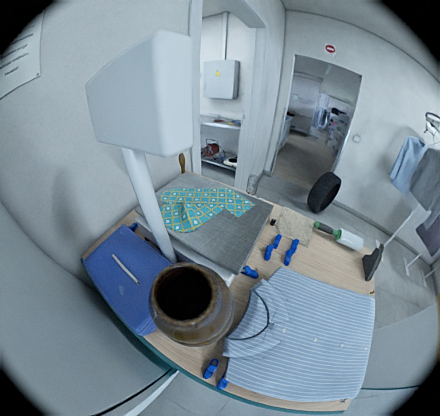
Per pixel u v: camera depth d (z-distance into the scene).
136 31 0.169
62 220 0.277
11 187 0.109
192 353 0.221
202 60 1.644
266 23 0.523
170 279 0.160
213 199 0.400
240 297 0.320
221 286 0.128
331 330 0.200
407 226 1.187
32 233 0.188
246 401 0.136
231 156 2.527
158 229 0.243
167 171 0.616
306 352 0.179
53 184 0.226
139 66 0.059
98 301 0.361
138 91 0.074
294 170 2.745
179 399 0.467
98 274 0.251
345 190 1.807
